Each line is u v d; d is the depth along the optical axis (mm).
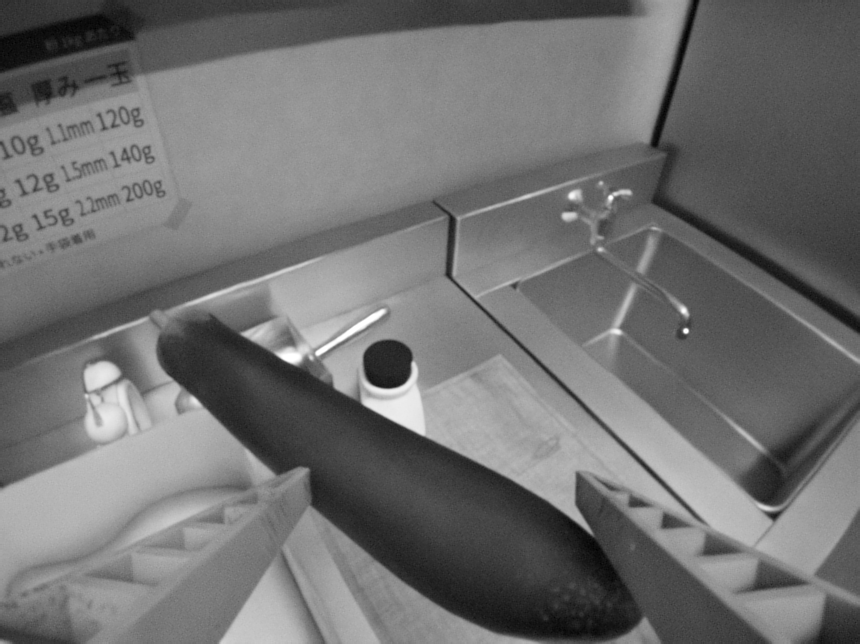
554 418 532
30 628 64
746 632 62
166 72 410
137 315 490
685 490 468
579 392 560
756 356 748
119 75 387
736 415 817
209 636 86
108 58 374
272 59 456
